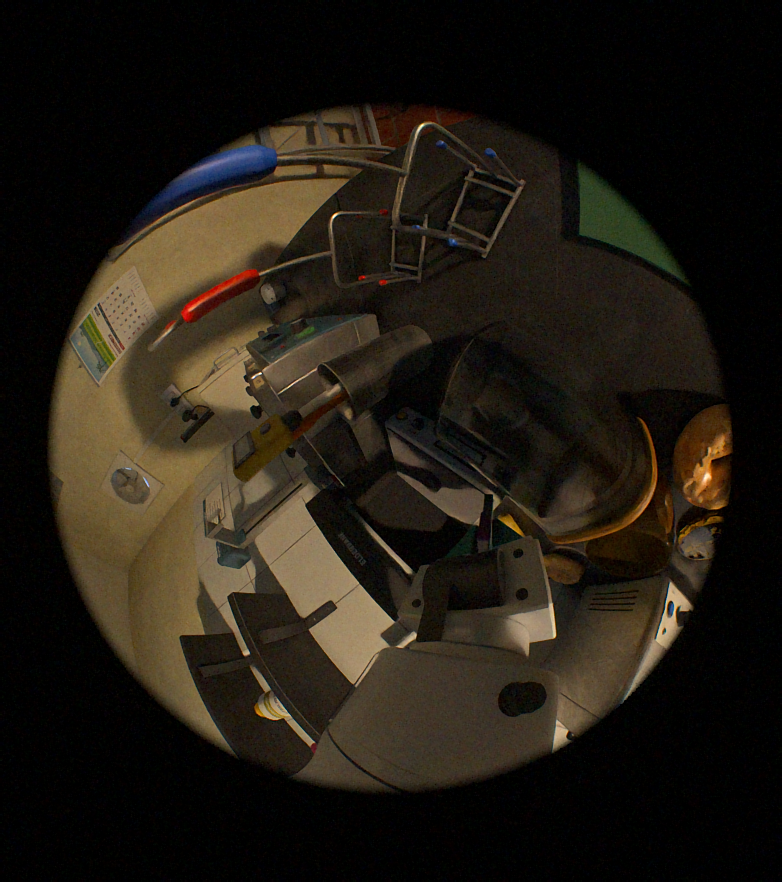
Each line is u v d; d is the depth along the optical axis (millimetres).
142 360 265
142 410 341
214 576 354
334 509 243
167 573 336
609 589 104
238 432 548
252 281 63
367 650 242
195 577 348
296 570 374
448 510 322
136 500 384
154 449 443
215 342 512
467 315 136
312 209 372
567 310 69
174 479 578
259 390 203
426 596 74
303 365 178
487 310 118
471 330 144
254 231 310
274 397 218
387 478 395
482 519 132
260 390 204
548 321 86
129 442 312
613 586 100
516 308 99
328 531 223
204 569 366
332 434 263
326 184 284
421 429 267
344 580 352
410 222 90
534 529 242
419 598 88
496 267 84
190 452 623
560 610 198
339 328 182
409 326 187
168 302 246
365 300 210
